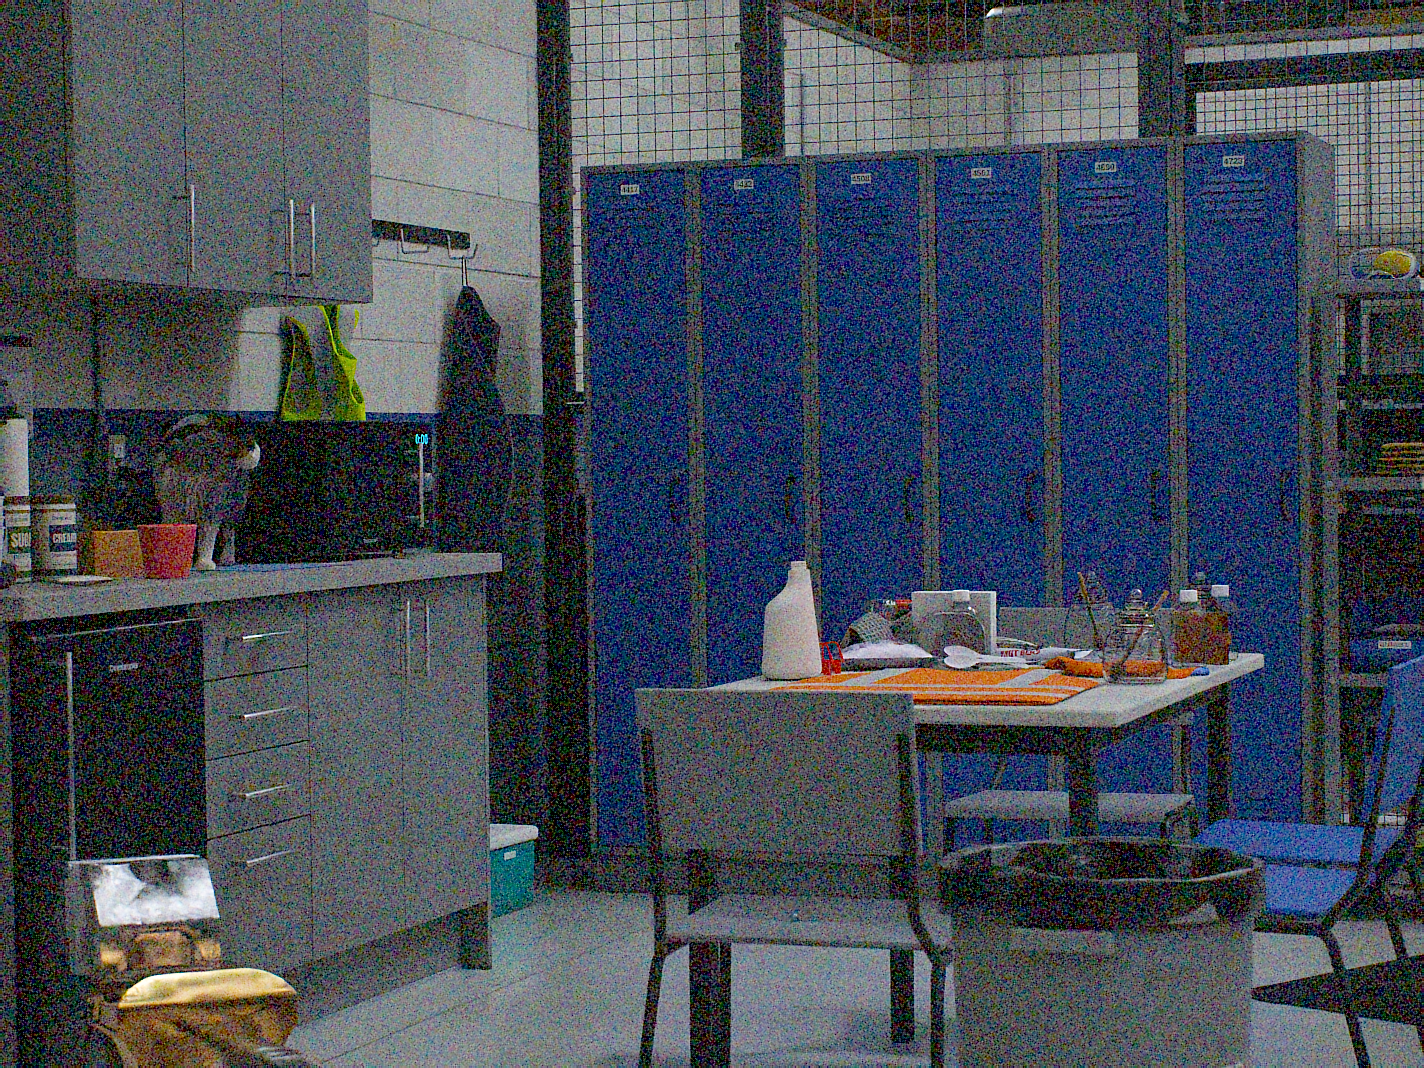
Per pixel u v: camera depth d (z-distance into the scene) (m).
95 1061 4.236
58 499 5.391
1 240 5.577
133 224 5.708
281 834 5.704
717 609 7.556
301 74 6.336
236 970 3.977
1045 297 7.236
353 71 6.558
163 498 5.743
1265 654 7.077
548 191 8.282
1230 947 3.549
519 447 8.162
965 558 7.326
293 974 5.881
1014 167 7.253
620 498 7.639
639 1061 4.274
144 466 6.354
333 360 6.916
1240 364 7.076
